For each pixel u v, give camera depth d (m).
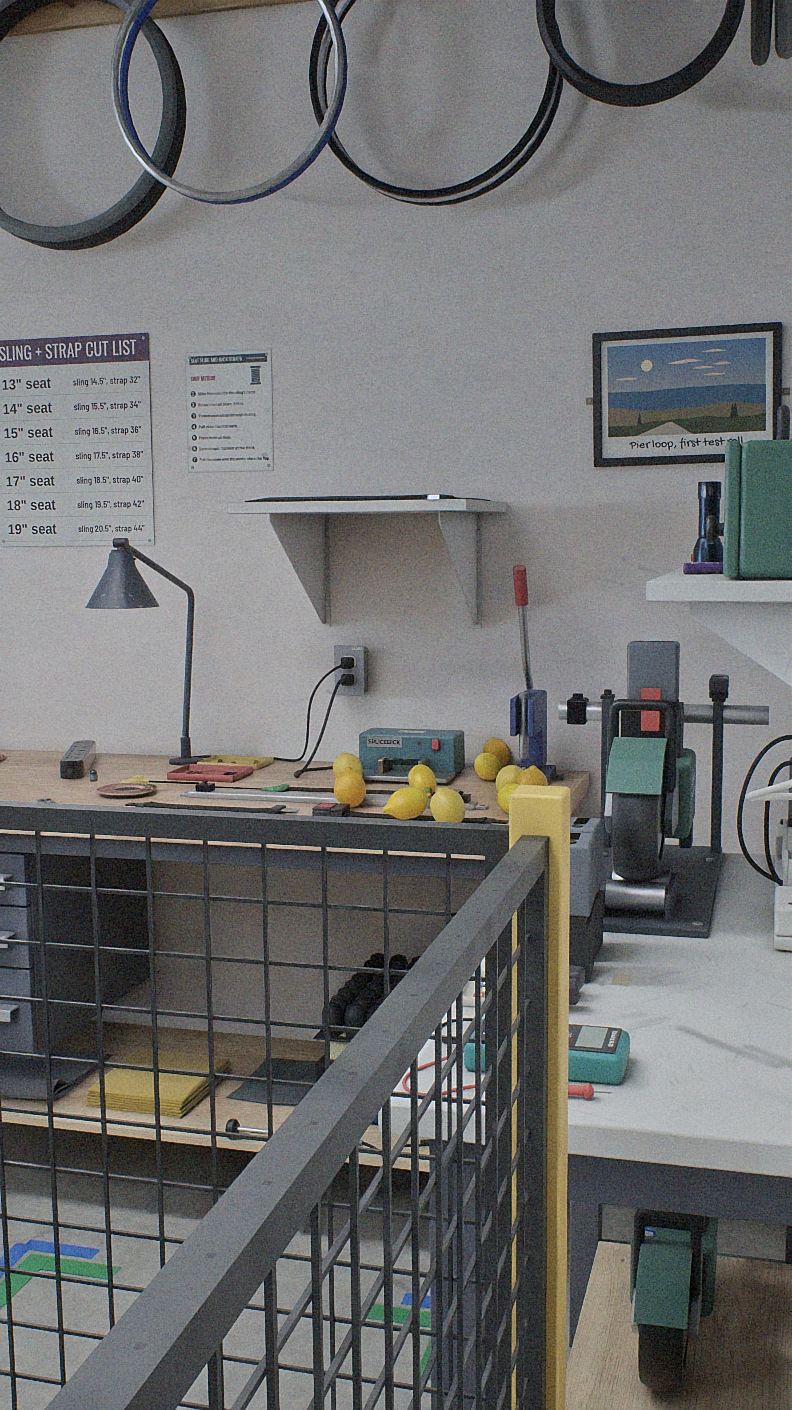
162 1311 0.398
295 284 3.150
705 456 2.945
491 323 3.044
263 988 3.389
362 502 2.737
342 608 3.216
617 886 1.890
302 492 3.206
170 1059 3.094
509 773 2.746
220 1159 3.186
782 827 2.224
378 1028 0.624
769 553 1.479
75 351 3.309
